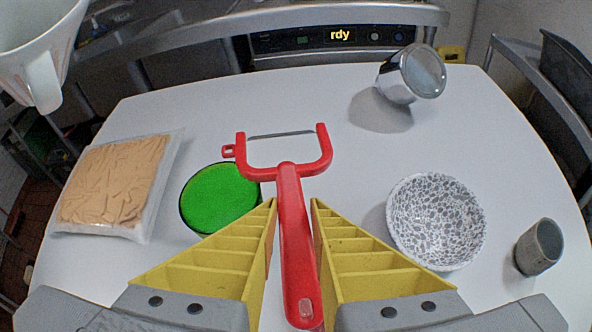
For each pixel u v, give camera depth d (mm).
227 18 702
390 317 55
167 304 58
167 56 849
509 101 517
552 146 698
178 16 1121
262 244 102
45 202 1521
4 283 949
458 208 323
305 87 623
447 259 289
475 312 243
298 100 588
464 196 312
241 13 696
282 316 290
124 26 1161
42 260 356
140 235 340
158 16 1112
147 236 343
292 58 866
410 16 670
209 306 60
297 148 484
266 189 429
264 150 491
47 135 1529
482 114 492
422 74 406
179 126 584
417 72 404
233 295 81
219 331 52
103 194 399
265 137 207
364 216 372
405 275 78
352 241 107
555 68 419
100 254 368
